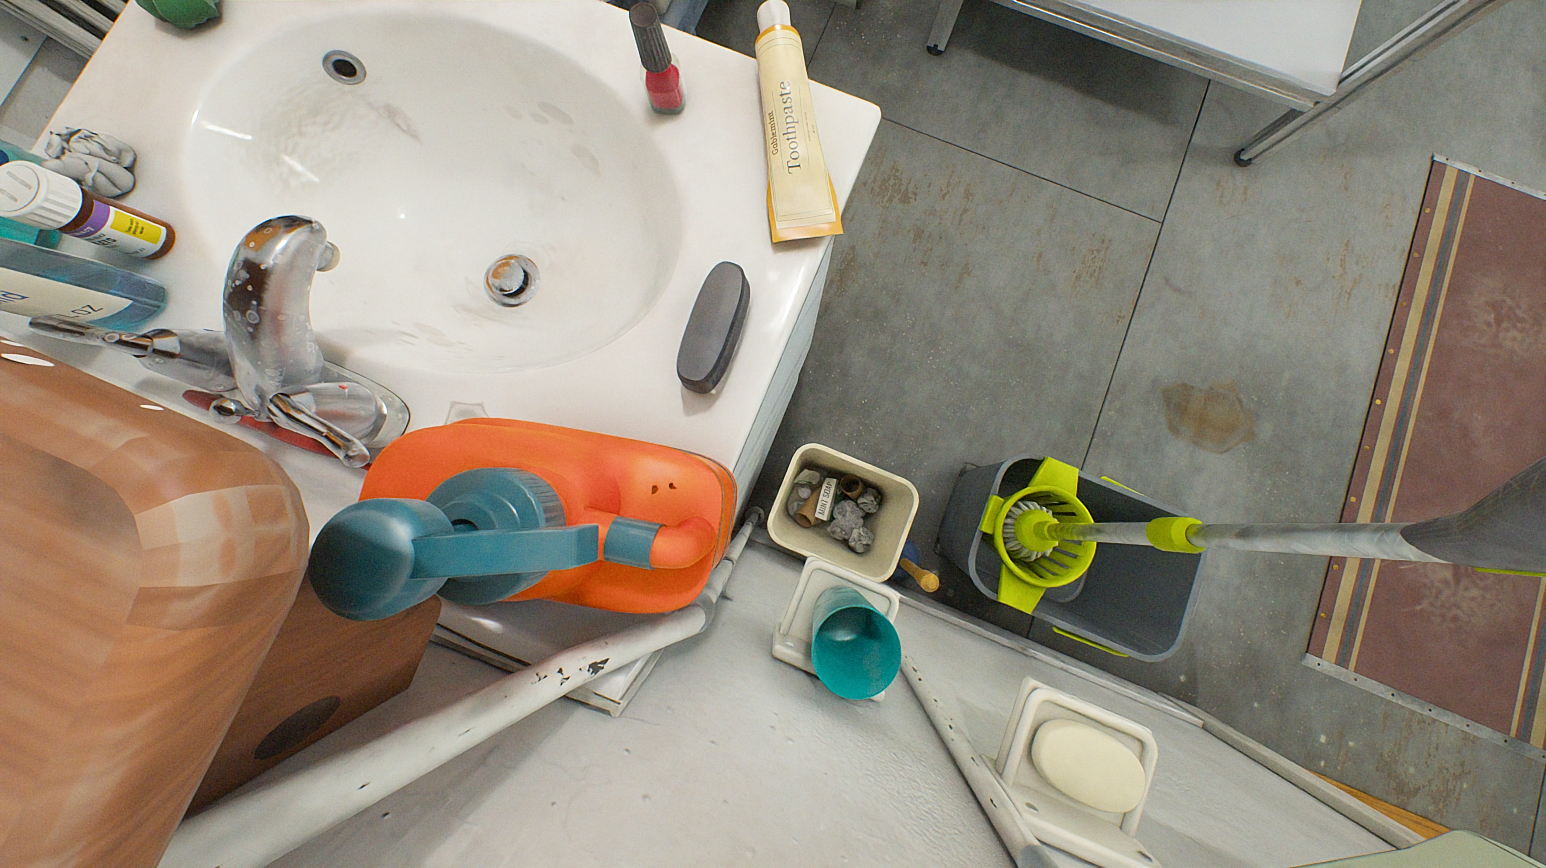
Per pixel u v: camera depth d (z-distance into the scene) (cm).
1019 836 27.3
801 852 21.8
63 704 5.9
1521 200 122.9
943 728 39.2
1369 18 129.6
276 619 7.4
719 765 25.4
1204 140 124.8
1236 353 117.8
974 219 121.6
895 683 49.0
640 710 27.3
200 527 6.4
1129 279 120.0
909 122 124.8
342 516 13.0
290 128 44.0
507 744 21.1
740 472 59.5
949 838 27.3
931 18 128.6
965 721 46.4
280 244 29.5
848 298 118.8
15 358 7.1
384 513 13.0
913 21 128.4
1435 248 121.1
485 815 17.5
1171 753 66.4
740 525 111.9
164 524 6.3
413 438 22.0
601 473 23.7
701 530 23.3
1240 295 119.7
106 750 6.0
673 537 21.1
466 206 52.0
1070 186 122.9
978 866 25.9
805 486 110.4
